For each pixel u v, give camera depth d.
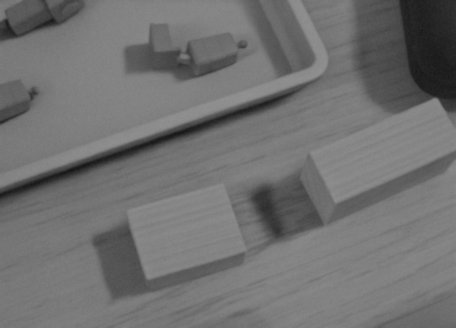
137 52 0.381
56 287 0.344
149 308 0.342
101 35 0.383
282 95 0.374
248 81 0.377
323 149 0.337
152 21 0.387
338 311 0.344
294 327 0.341
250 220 0.357
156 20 0.387
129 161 0.365
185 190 0.361
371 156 0.337
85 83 0.374
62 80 0.375
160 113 0.370
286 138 0.371
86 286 0.344
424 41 0.357
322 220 0.356
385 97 0.380
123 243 0.352
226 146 0.369
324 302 0.345
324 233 0.356
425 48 0.356
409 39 0.377
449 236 0.357
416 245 0.356
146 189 0.361
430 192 0.364
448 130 0.343
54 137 0.364
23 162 0.360
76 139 0.364
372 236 0.356
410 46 0.375
